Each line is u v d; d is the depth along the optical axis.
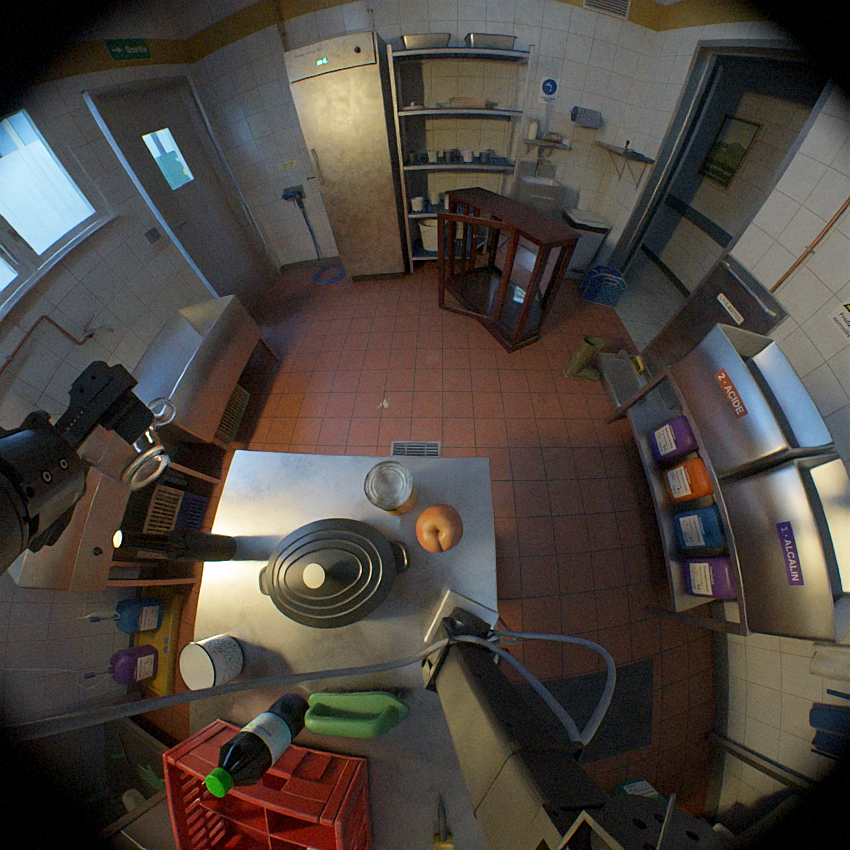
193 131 0.975
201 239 1.438
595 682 0.773
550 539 1.128
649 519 1.119
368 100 0.936
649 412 1.218
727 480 0.648
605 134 1.205
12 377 0.375
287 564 0.328
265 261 2.230
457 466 0.465
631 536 1.090
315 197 1.842
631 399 1.173
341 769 0.197
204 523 1.210
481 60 0.889
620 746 0.582
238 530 0.416
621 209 1.520
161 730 0.568
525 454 1.350
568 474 1.280
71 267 0.554
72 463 0.077
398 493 0.348
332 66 0.730
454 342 1.786
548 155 1.460
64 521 0.086
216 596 0.353
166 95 0.623
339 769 0.197
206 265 1.554
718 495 0.639
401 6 0.575
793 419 0.546
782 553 0.363
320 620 0.298
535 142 1.326
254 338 1.456
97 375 0.092
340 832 0.102
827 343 0.388
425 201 1.920
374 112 1.005
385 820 0.167
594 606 0.953
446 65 0.946
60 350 0.591
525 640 0.916
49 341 0.529
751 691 0.425
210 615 0.334
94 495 0.579
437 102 1.191
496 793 0.060
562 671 0.826
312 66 0.710
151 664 0.712
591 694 0.747
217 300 1.259
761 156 0.730
